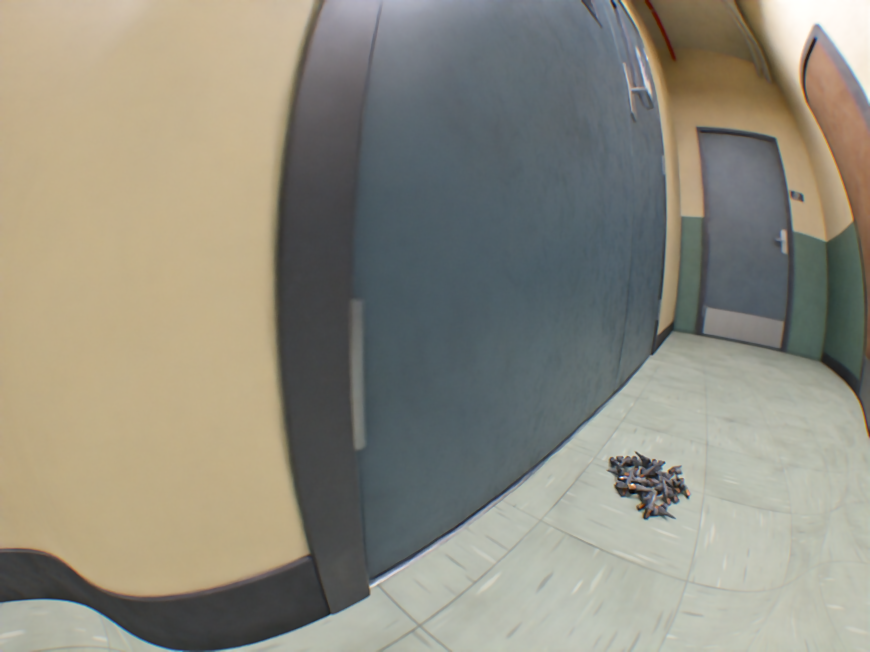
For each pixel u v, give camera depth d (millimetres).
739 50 940
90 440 92
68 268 76
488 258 311
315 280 178
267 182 152
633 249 798
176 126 105
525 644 197
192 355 139
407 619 230
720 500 352
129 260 106
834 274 1016
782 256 1645
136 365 116
